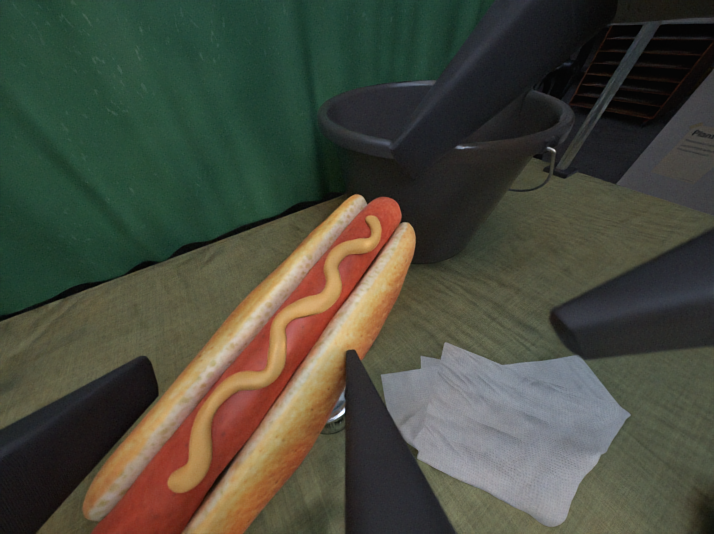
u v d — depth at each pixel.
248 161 0.476
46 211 0.357
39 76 0.293
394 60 0.515
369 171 0.305
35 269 0.405
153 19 0.314
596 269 0.416
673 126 1.448
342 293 0.093
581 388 0.288
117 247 0.447
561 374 0.300
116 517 0.058
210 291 0.426
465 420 0.267
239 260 0.479
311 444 0.083
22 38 0.274
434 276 0.424
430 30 0.508
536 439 0.242
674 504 0.219
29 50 0.281
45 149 0.328
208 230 0.513
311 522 0.223
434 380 0.298
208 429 0.065
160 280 0.451
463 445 0.246
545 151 0.244
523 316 0.360
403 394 0.293
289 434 0.074
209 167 0.453
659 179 1.577
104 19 0.292
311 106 0.481
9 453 0.051
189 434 0.067
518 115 0.381
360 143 0.261
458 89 0.080
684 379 0.290
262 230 0.545
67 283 0.444
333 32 0.418
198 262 0.481
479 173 0.267
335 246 0.098
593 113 0.556
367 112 0.461
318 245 0.100
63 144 0.325
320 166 0.578
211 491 0.071
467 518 0.220
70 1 0.270
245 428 0.071
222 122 0.419
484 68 0.077
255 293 0.093
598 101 0.539
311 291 0.089
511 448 0.238
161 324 0.383
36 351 0.361
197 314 0.393
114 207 0.395
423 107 0.084
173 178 0.423
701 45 2.917
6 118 0.300
